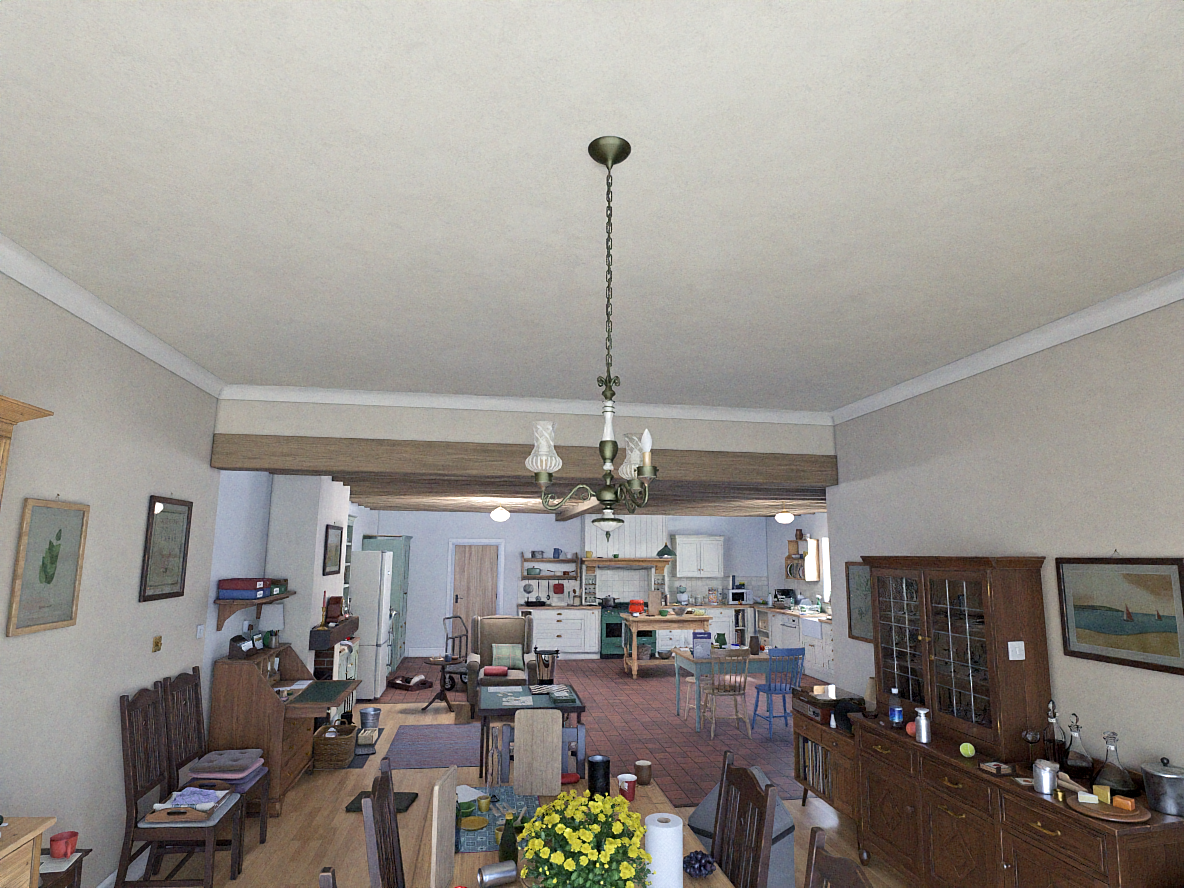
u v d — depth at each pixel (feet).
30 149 5.824
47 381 8.786
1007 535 11.196
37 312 8.516
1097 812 7.626
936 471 13.096
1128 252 7.688
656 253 7.985
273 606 17.232
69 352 9.245
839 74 4.906
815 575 34.718
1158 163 5.886
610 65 4.858
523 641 26.130
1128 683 8.871
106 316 9.970
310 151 5.936
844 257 8.016
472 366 12.983
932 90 5.048
